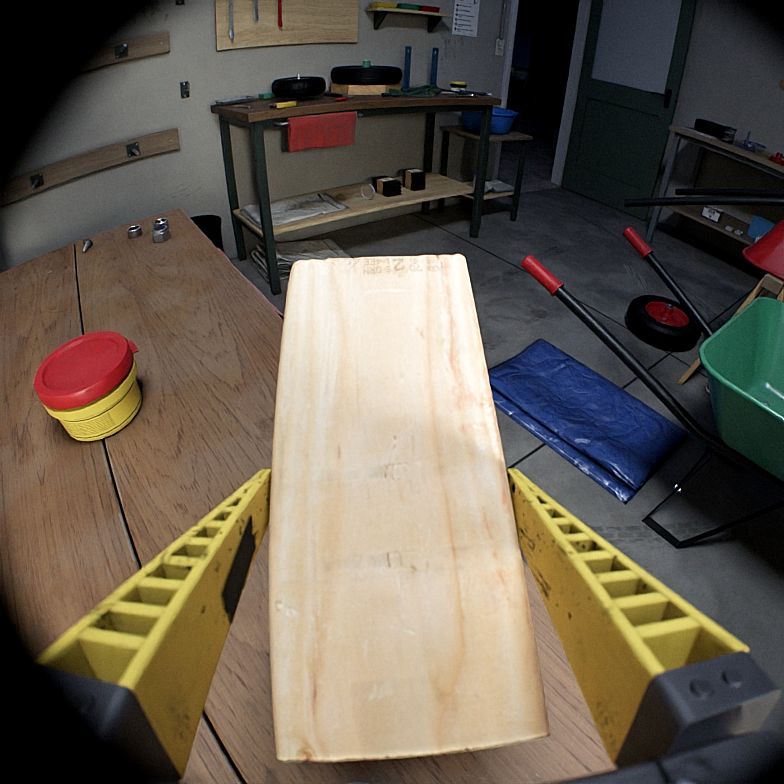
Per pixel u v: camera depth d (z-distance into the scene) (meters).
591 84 3.240
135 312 0.512
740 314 1.109
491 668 0.131
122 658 0.067
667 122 2.934
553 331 2.037
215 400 0.407
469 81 2.702
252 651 0.246
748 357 1.199
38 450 0.334
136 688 0.058
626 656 0.079
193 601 0.088
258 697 0.225
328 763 0.202
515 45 6.455
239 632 0.253
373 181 2.433
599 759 0.211
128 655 0.067
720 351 1.036
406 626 0.136
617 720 0.078
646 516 1.282
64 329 0.476
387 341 0.192
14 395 0.381
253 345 0.475
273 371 0.445
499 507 0.159
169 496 0.322
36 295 0.538
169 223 0.741
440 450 0.168
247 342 0.478
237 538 0.122
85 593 0.250
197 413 0.392
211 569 0.101
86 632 0.067
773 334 1.234
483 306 2.151
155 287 0.561
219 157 2.021
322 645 0.130
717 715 0.059
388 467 0.164
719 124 2.620
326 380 0.180
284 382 0.178
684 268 2.799
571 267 2.586
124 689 0.057
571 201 3.630
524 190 3.733
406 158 2.772
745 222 2.924
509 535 0.154
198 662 0.086
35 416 0.364
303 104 1.690
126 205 1.829
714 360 1.016
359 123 2.420
